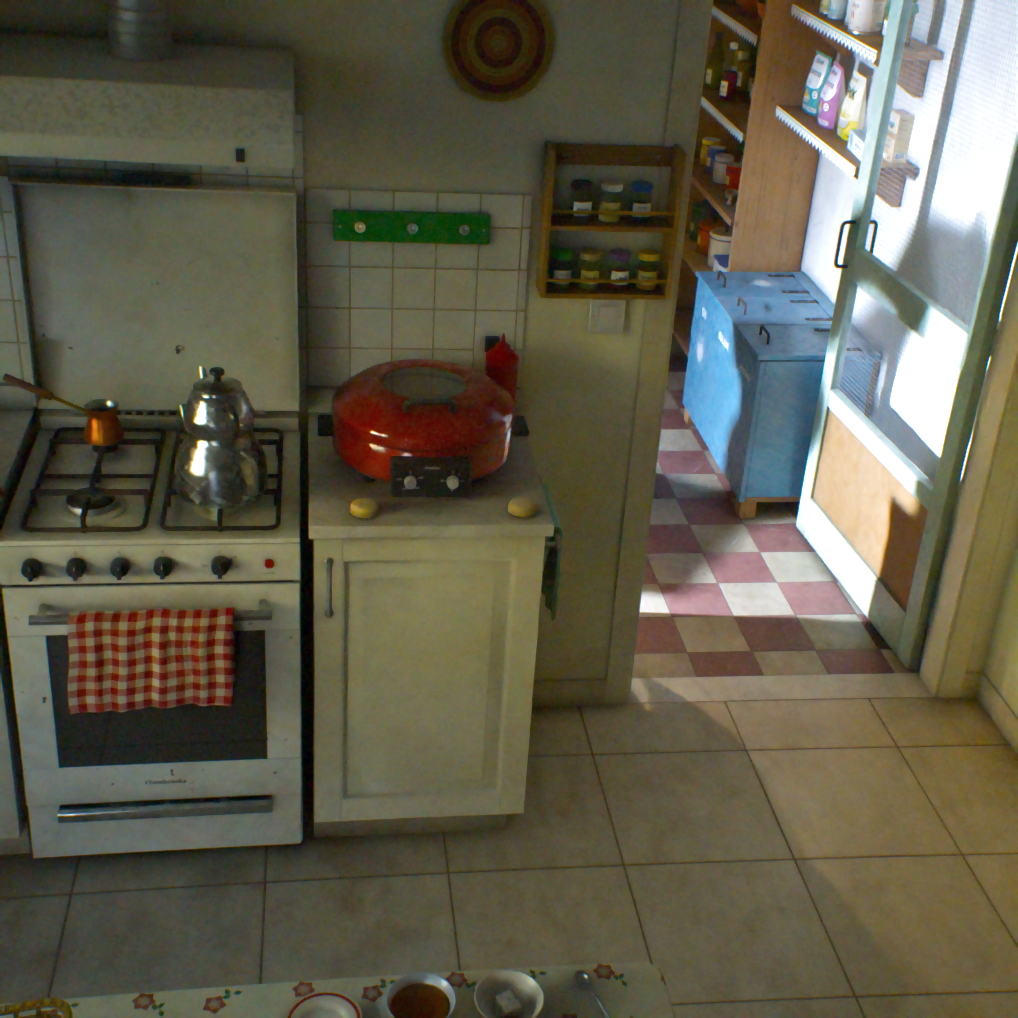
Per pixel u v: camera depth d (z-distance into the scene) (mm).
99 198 3170
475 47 3132
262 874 3352
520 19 3115
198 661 3011
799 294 5346
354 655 3162
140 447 3319
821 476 4817
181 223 3213
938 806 3723
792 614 4516
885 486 4363
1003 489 3846
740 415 5007
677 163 3261
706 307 5431
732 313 5122
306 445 3536
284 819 3332
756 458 4956
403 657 3176
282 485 3194
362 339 3416
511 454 3332
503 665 3229
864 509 4509
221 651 3011
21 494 3084
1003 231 3665
